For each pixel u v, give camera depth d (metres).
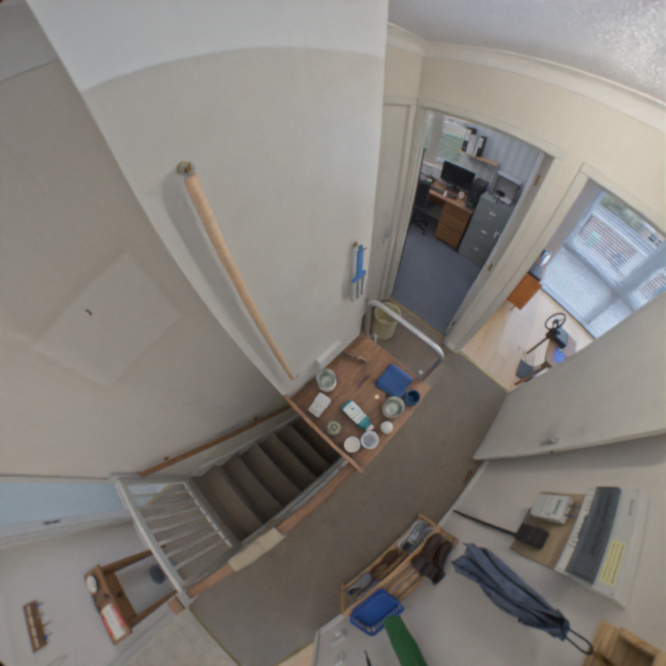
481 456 1.556
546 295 2.668
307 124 0.308
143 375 0.789
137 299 0.608
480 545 0.831
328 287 0.757
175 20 0.073
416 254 3.017
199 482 1.681
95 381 0.577
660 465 0.250
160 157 0.188
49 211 0.233
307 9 0.128
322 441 2.949
